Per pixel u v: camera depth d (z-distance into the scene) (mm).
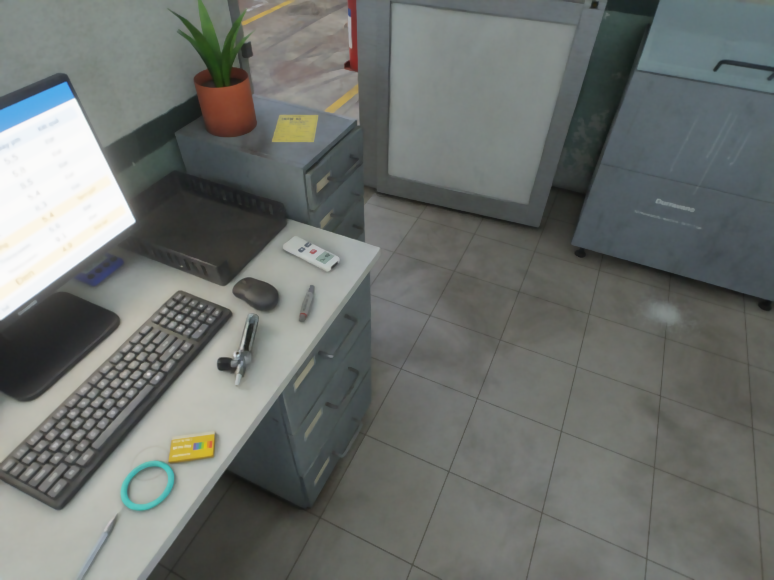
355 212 1460
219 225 1218
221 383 899
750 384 1819
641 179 1916
